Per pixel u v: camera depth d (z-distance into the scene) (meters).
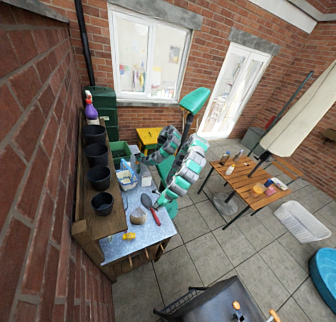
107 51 1.736
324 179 2.948
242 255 1.708
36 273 0.255
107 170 0.689
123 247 0.820
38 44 0.480
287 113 1.241
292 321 1.327
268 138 1.373
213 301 0.585
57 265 0.340
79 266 0.505
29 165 0.301
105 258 0.765
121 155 1.437
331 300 1.417
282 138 1.273
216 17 1.960
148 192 1.154
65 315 0.340
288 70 3.198
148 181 1.161
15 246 0.218
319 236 2.004
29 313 0.223
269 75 3.122
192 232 1.818
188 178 0.579
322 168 2.948
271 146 1.352
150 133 2.490
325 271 1.729
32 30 0.452
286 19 2.392
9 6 0.335
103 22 1.556
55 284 0.315
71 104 0.917
